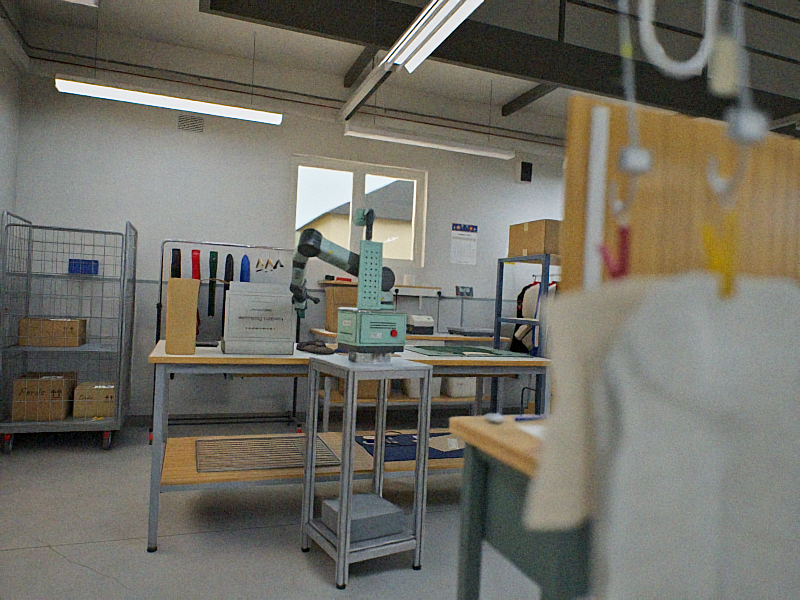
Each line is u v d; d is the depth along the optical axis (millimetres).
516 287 6157
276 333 2840
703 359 674
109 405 4091
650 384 674
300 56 5033
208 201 5051
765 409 720
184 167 4976
